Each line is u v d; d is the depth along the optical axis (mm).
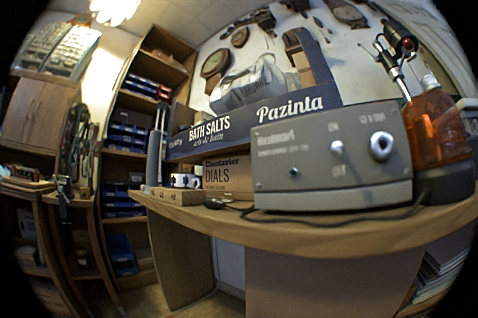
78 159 383
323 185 133
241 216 159
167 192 264
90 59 520
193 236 646
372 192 101
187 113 589
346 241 79
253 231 130
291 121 163
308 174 144
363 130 112
